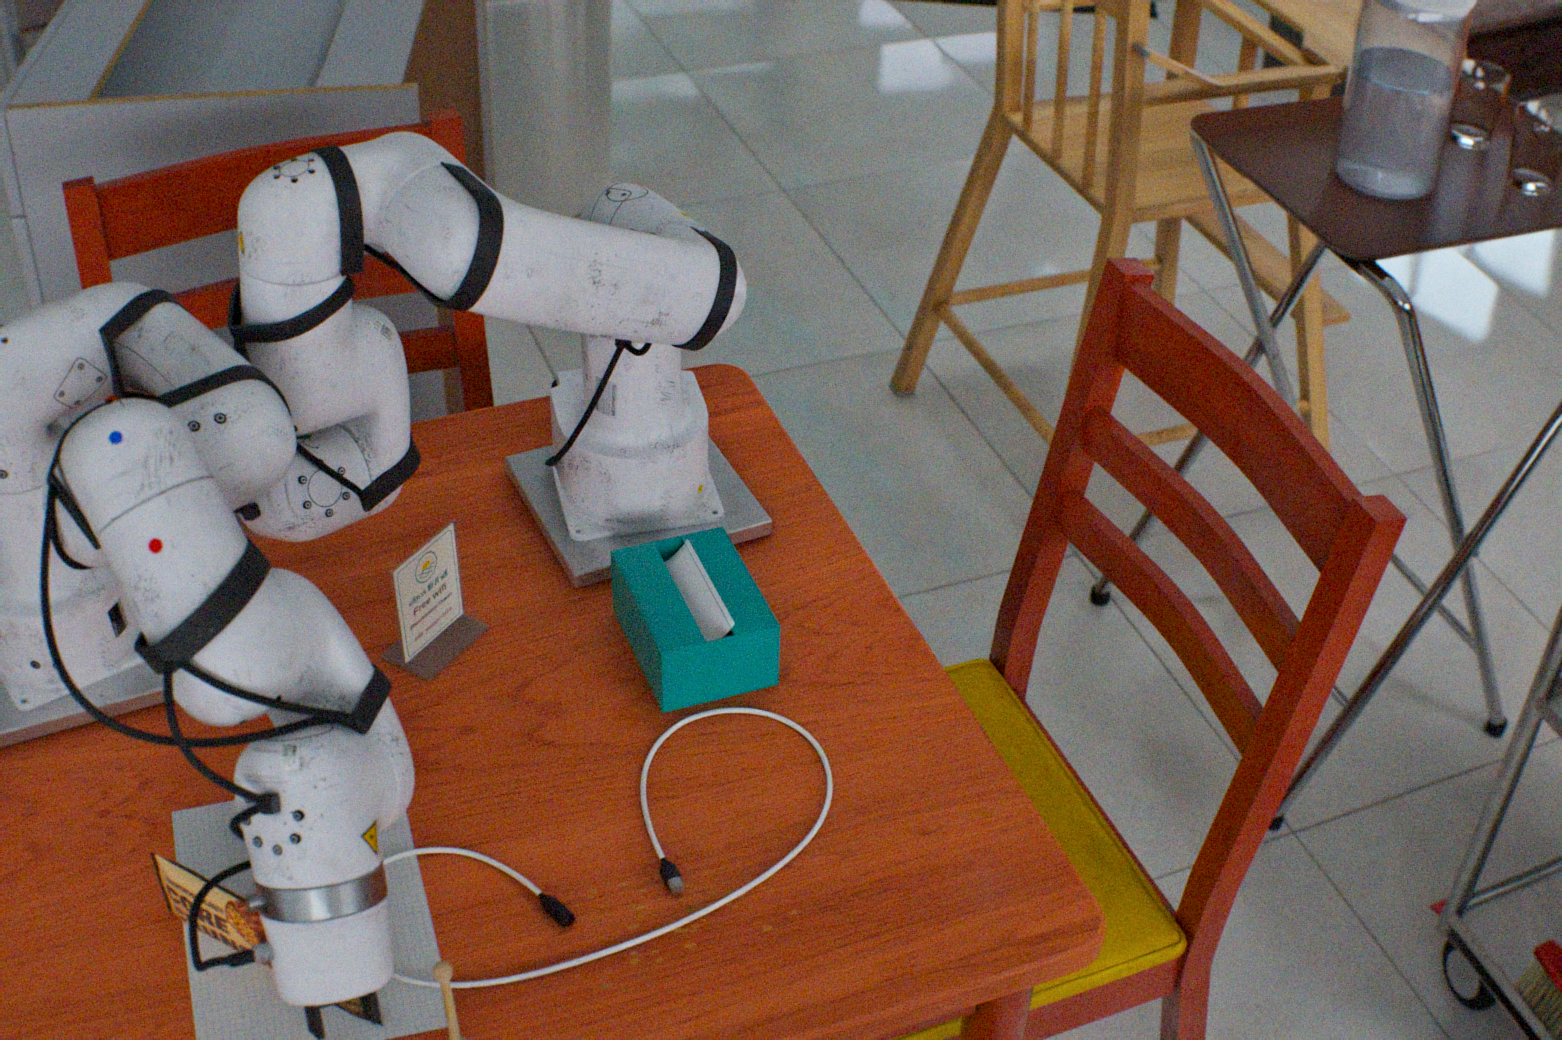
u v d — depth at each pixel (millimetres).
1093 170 2493
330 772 1018
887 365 3125
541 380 3069
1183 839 2292
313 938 1033
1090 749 2417
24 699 1343
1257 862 2261
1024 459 2922
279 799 1011
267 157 1791
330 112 2083
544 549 1533
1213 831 1549
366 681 1092
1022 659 1862
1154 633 2601
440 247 1188
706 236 1342
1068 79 4069
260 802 1003
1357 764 2398
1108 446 1674
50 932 1194
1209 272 3405
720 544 1447
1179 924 1613
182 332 1223
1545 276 3453
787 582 1506
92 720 1351
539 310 1240
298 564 1510
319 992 1038
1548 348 3241
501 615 1466
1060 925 1229
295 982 1037
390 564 1513
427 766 1333
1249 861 1550
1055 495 1741
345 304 1269
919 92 3986
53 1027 1132
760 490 1602
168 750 1336
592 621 1463
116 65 2385
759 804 1313
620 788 1322
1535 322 3312
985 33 4260
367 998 1074
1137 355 1626
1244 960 2138
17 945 1183
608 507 1512
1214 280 3382
